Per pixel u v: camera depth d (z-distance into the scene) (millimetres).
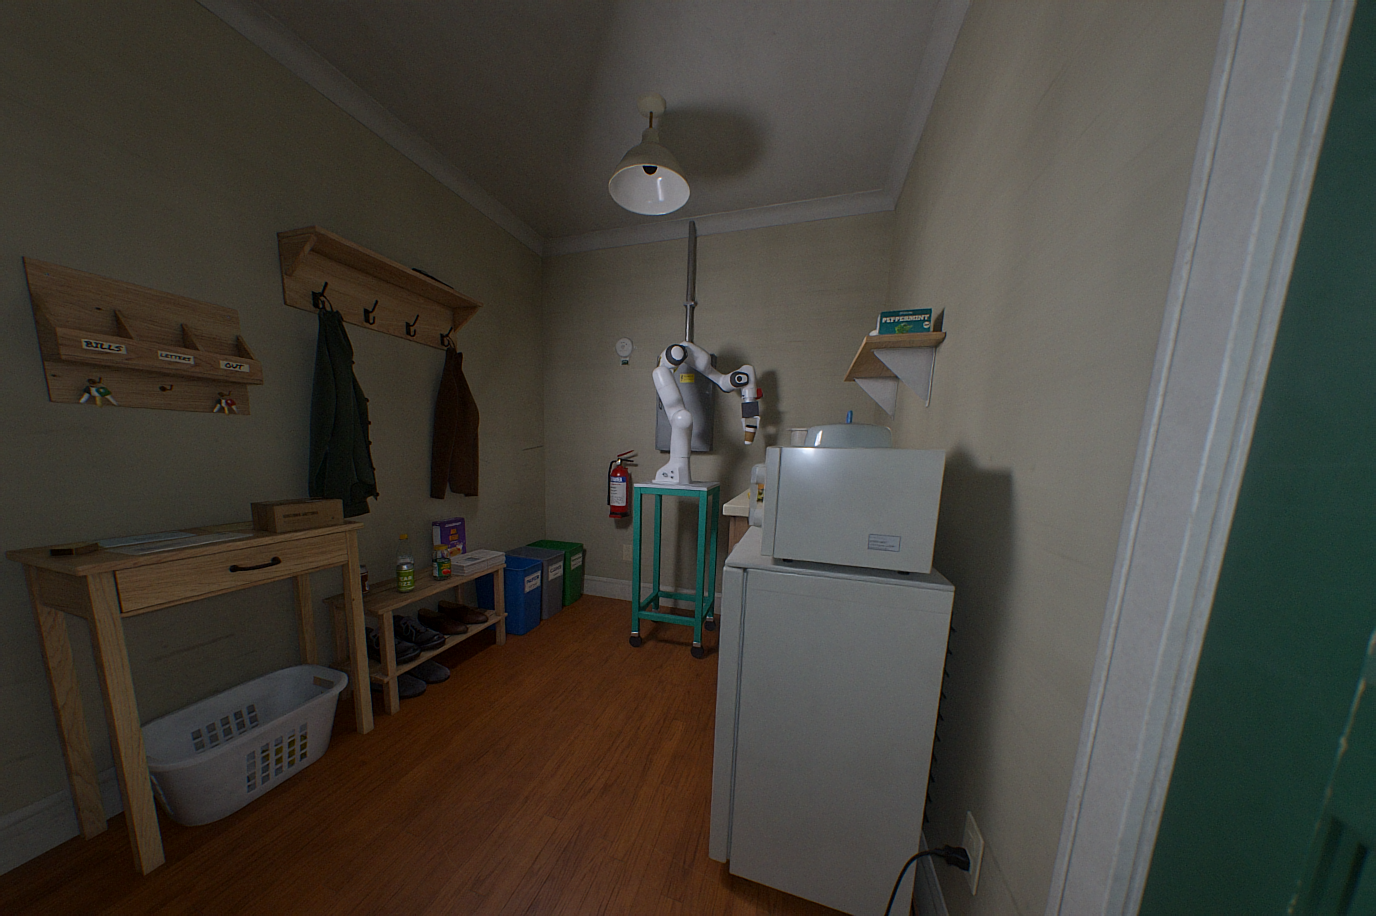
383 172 1798
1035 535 660
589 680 1952
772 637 931
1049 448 640
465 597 2429
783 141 1829
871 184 2103
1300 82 326
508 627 2400
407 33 1393
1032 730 627
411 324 1955
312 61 1489
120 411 1159
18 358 1004
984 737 775
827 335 2368
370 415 1822
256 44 1366
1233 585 359
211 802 1160
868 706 885
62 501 1079
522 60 1479
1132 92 522
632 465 2853
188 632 1323
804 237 2338
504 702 1767
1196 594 388
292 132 1483
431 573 2036
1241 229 355
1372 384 281
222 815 1189
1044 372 670
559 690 1865
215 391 1332
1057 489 612
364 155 1719
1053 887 519
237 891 1003
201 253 1287
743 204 2305
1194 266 397
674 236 2550
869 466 836
